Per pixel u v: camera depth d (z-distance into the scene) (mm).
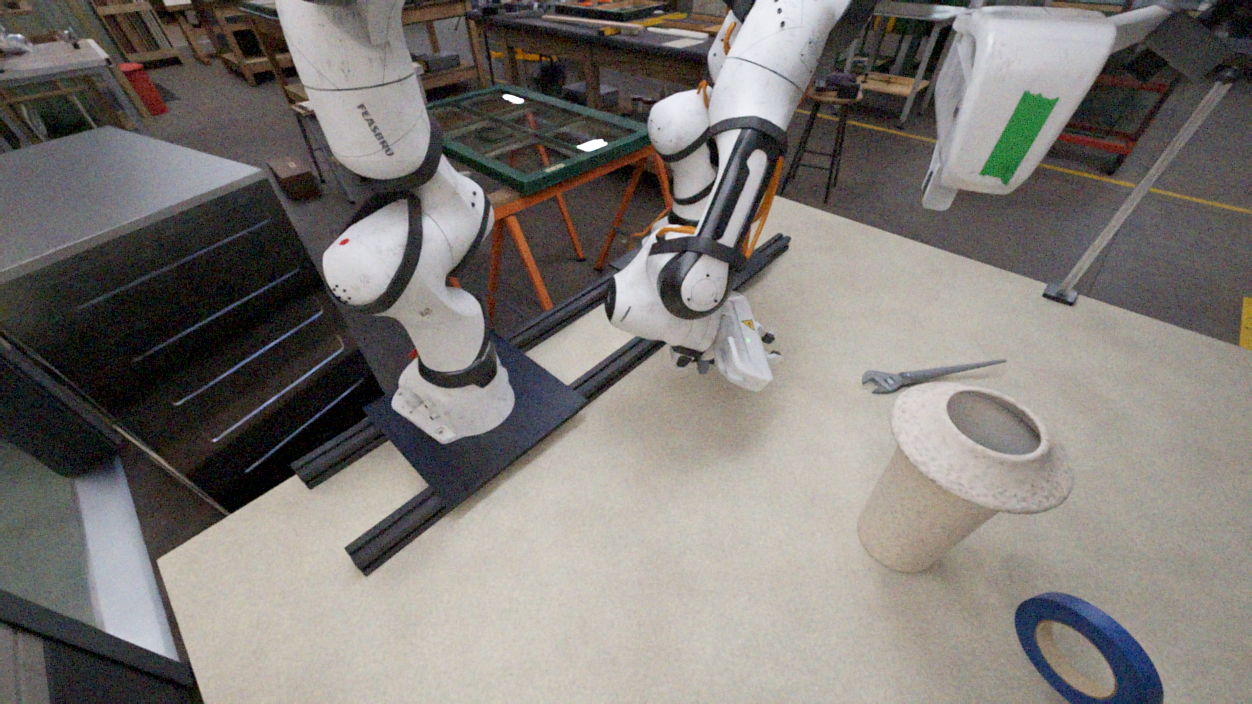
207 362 1137
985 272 1207
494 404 808
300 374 1357
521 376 912
